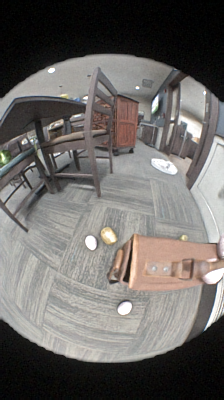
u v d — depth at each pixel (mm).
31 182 923
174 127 1089
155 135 2037
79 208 610
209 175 433
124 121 872
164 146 1779
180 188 796
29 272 289
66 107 297
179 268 99
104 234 428
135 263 134
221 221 288
